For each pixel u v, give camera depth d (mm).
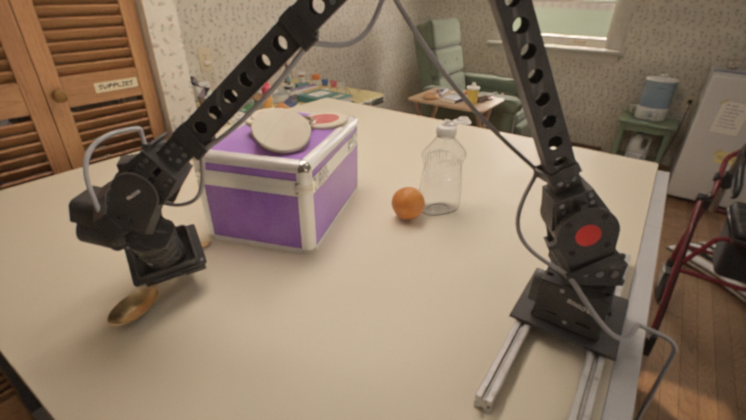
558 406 484
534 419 469
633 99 3122
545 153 466
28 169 1083
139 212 491
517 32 432
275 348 554
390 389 500
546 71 422
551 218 500
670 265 1850
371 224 846
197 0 1981
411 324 597
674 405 1421
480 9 3499
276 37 441
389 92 3625
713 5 2665
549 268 569
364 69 3229
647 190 1013
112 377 509
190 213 874
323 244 778
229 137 772
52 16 1043
